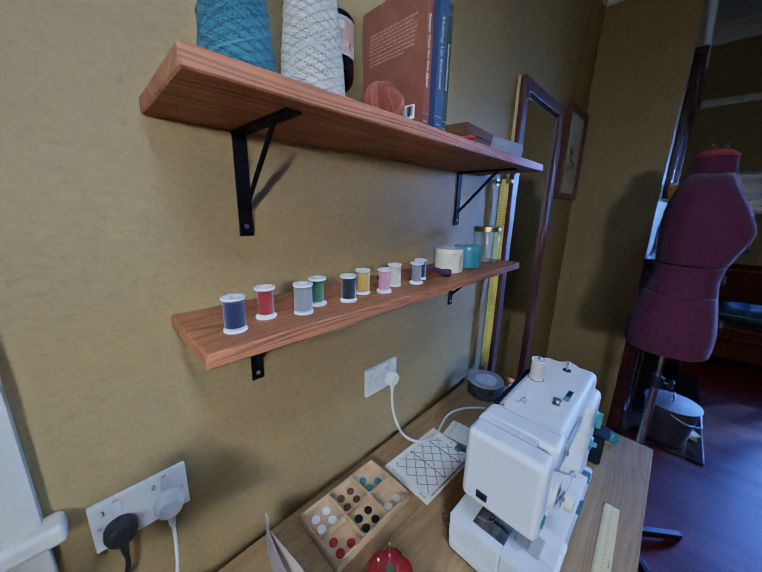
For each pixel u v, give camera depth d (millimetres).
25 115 315
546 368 721
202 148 433
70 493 398
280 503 654
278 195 526
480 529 549
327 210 603
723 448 1833
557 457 474
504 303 1332
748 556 1257
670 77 1500
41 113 323
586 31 1495
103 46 346
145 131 385
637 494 719
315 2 358
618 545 608
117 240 385
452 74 807
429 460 802
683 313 943
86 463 404
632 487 737
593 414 648
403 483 733
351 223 653
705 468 1687
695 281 934
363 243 689
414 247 826
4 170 312
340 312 466
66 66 329
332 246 628
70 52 329
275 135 479
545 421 540
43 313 351
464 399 1062
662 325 974
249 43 311
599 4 1562
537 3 1076
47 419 369
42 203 335
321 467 724
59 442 381
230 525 576
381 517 648
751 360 2606
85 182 355
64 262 355
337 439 746
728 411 2178
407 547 596
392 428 910
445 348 1055
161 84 288
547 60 1227
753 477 1636
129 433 432
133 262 401
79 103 341
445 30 497
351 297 514
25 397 352
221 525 563
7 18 297
